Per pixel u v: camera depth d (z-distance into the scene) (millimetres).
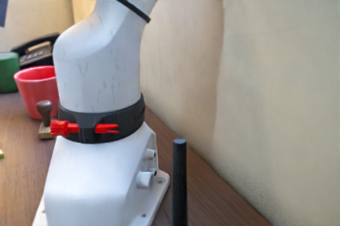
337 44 306
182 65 610
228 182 534
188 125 633
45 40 1138
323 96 331
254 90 430
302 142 369
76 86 405
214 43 497
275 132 407
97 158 408
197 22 532
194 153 593
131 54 413
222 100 506
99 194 388
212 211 453
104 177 398
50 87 701
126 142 430
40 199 482
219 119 524
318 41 324
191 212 452
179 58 616
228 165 524
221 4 462
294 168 388
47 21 1566
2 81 875
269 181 436
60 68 408
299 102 362
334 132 327
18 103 825
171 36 631
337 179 334
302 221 392
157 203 457
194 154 590
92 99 409
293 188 396
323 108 334
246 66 436
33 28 1552
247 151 469
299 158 377
